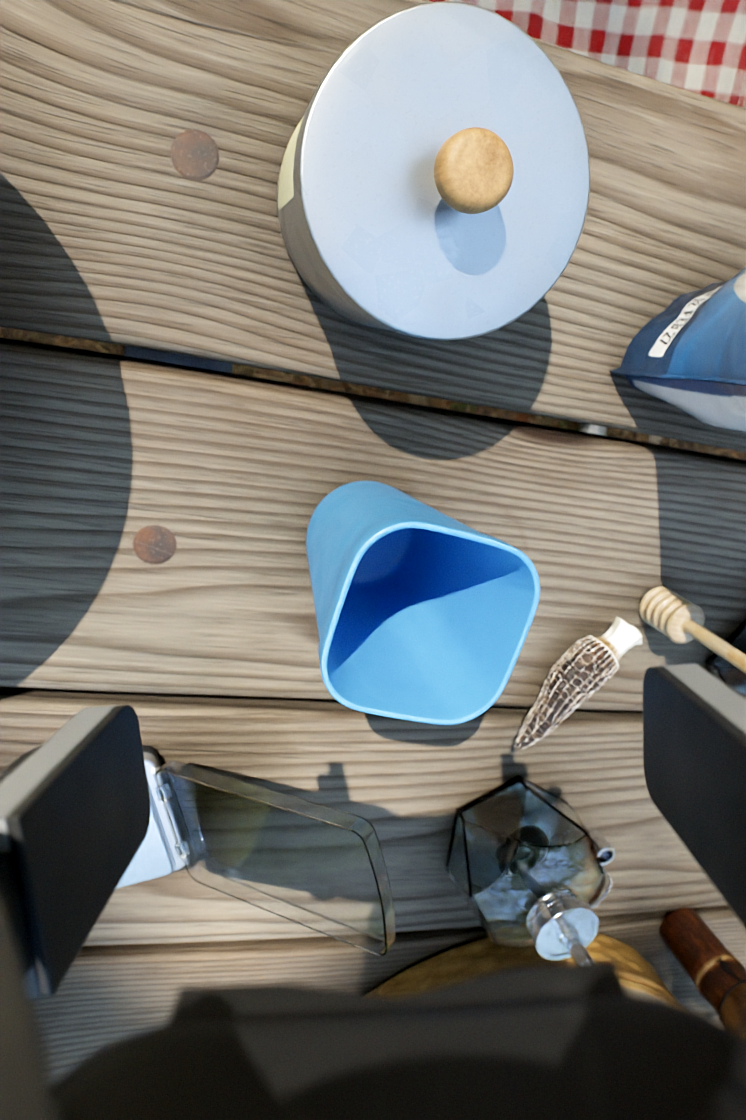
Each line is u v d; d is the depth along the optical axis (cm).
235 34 23.7
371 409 29.2
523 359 30.1
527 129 20.9
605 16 54.5
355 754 34.6
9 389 25.7
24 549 27.7
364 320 25.1
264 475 29.0
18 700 30.0
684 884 44.0
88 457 27.2
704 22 56.7
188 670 31.1
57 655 29.4
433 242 21.3
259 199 25.6
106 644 29.8
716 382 26.7
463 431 30.5
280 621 31.3
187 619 30.3
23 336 91.0
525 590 22.7
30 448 26.5
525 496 32.2
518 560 22.1
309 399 28.5
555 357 30.4
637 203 29.0
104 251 25.0
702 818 9.0
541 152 21.2
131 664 30.3
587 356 30.7
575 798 39.1
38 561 28.0
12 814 7.5
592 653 33.8
